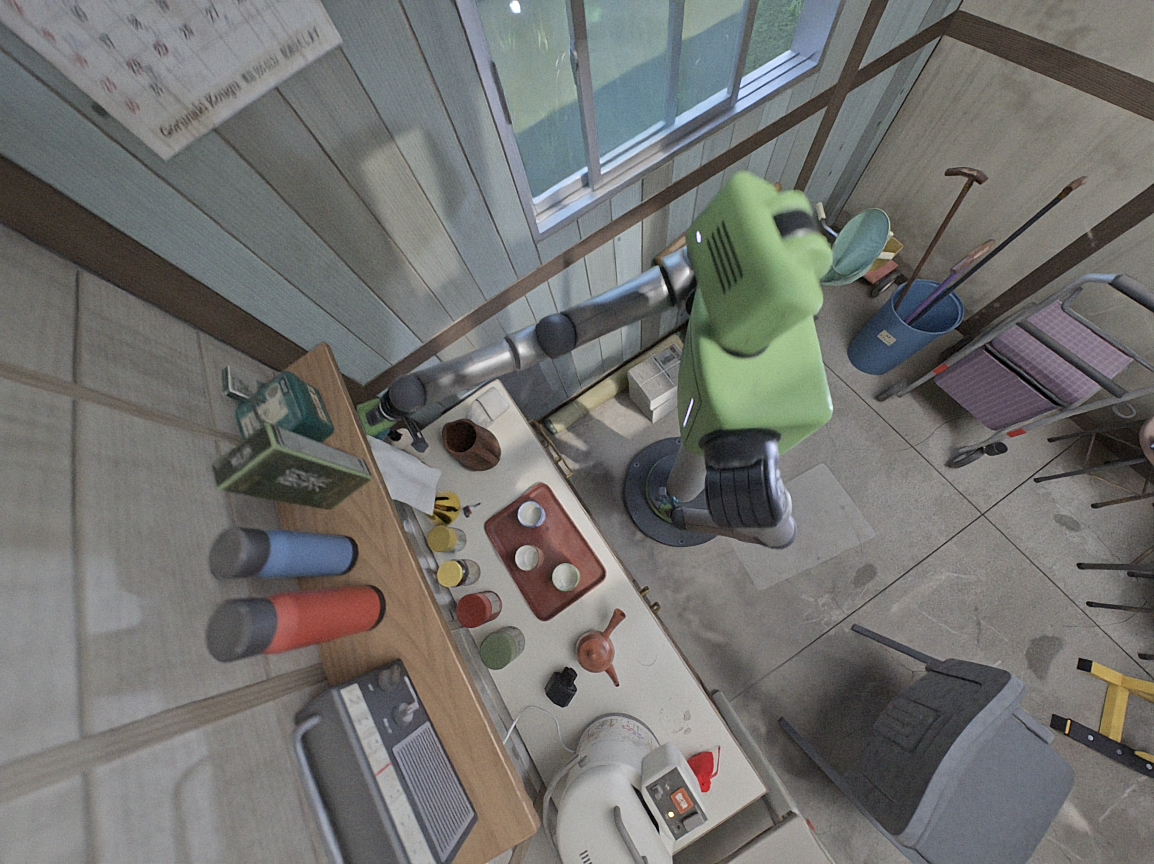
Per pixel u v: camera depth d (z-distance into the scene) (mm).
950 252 1575
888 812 763
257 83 506
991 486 1511
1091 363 1123
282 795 393
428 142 694
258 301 751
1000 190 1314
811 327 519
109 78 430
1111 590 1319
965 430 1598
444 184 774
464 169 771
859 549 1543
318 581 576
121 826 280
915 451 1615
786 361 508
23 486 349
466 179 791
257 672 451
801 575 1558
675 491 1483
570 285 1260
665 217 1232
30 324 438
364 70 562
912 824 697
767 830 723
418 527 1108
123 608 367
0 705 263
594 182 1004
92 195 502
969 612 1394
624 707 863
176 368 617
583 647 852
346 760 361
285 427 592
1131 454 1400
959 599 1414
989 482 1517
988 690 757
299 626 393
